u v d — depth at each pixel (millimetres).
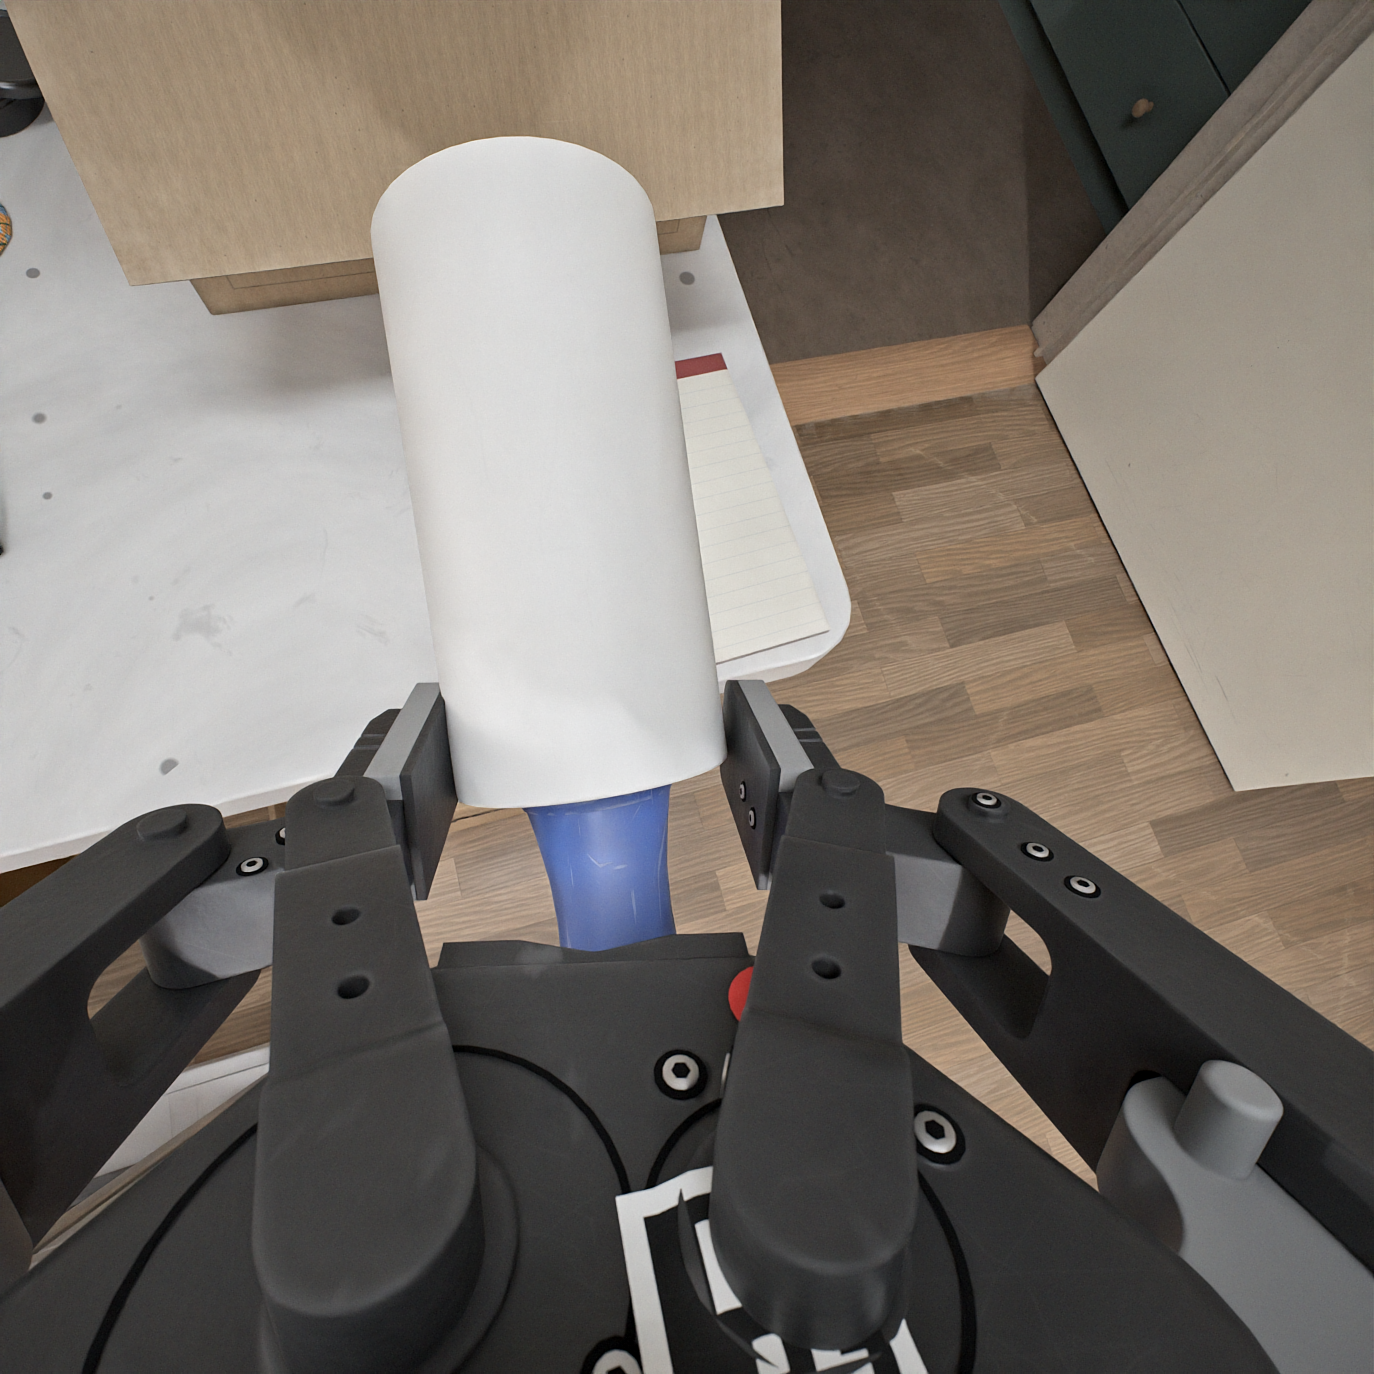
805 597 444
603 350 108
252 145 311
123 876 76
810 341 1417
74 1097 68
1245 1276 51
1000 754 1248
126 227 313
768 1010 55
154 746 382
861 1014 55
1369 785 1326
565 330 105
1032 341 1483
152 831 81
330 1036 52
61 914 70
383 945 60
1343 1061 59
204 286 427
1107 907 75
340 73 309
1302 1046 60
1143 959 68
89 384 427
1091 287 1345
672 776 112
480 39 317
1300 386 1026
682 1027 61
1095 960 70
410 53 312
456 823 952
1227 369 1109
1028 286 1525
